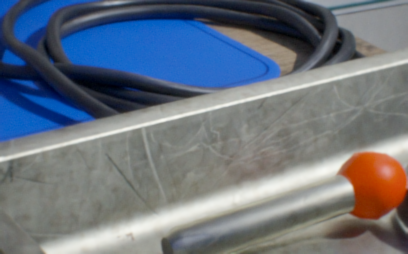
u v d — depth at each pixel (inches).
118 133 11.44
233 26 18.82
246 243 11.35
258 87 12.83
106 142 11.37
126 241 11.63
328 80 13.27
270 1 19.58
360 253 11.84
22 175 10.81
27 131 14.18
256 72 16.76
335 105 13.43
